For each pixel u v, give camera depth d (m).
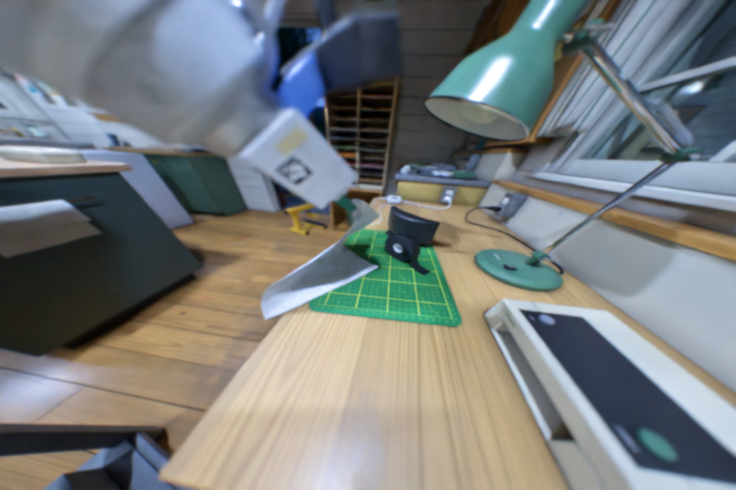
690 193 0.289
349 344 0.223
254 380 0.183
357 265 0.373
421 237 0.441
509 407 0.176
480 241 0.534
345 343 0.224
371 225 0.595
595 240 0.368
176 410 0.591
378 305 0.280
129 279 0.831
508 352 0.222
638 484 0.104
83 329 0.728
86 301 0.721
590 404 0.138
